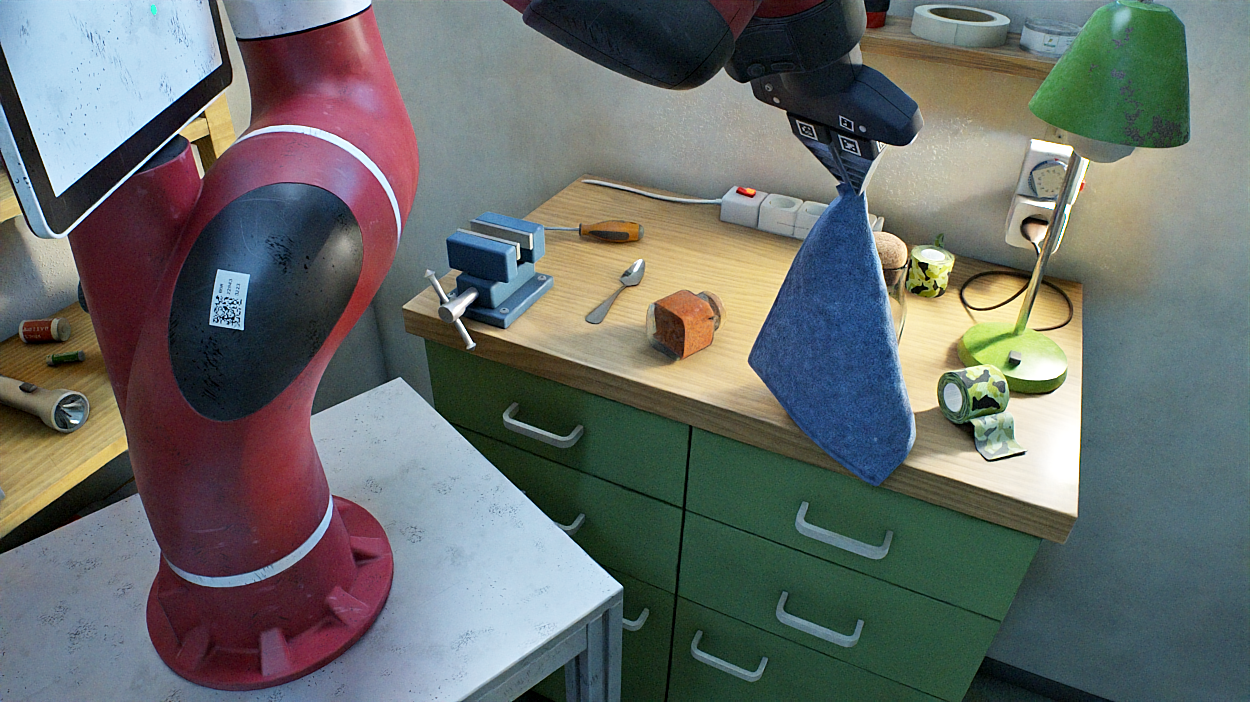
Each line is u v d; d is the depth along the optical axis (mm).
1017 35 946
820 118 609
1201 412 1084
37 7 331
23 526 1193
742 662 1095
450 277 1080
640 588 1115
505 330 974
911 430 763
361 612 639
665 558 1054
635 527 1050
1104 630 1353
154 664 606
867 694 1008
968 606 854
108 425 943
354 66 578
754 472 900
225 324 441
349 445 825
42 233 342
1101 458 1195
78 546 704
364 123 557
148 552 701
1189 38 871
